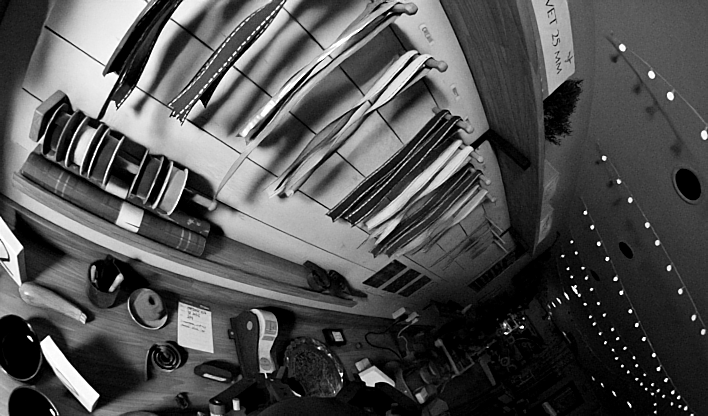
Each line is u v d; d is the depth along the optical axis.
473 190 0.728
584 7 0.418
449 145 0.582
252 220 0.545
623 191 0.899
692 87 0.222
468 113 0.564
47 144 0.174
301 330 0.938
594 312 2.225
